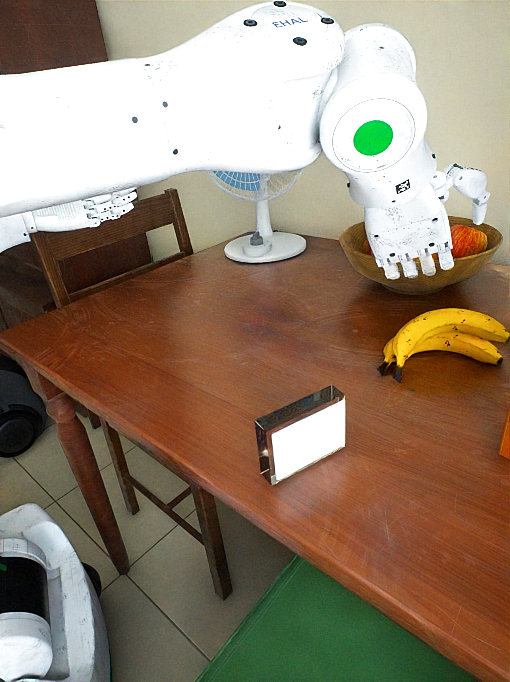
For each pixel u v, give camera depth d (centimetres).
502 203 90.4
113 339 80.2
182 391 64.1
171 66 29.3
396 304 81.7
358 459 49.6
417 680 55.8
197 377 66.9
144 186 167.6
